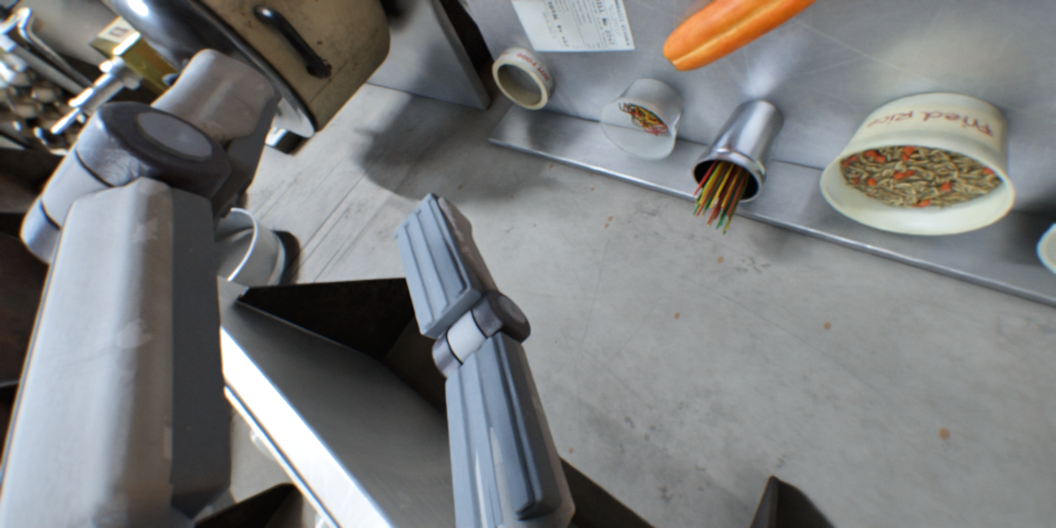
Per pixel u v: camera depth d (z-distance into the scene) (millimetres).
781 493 350
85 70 1059
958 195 349
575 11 466
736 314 431
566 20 484
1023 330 349
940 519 313
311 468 213
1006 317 357
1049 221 368
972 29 292
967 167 324
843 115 395
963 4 283
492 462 55
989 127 311
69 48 1410
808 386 380
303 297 427
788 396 381
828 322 399
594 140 599
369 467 224
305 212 776
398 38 692
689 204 512
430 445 334
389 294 520
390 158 768
